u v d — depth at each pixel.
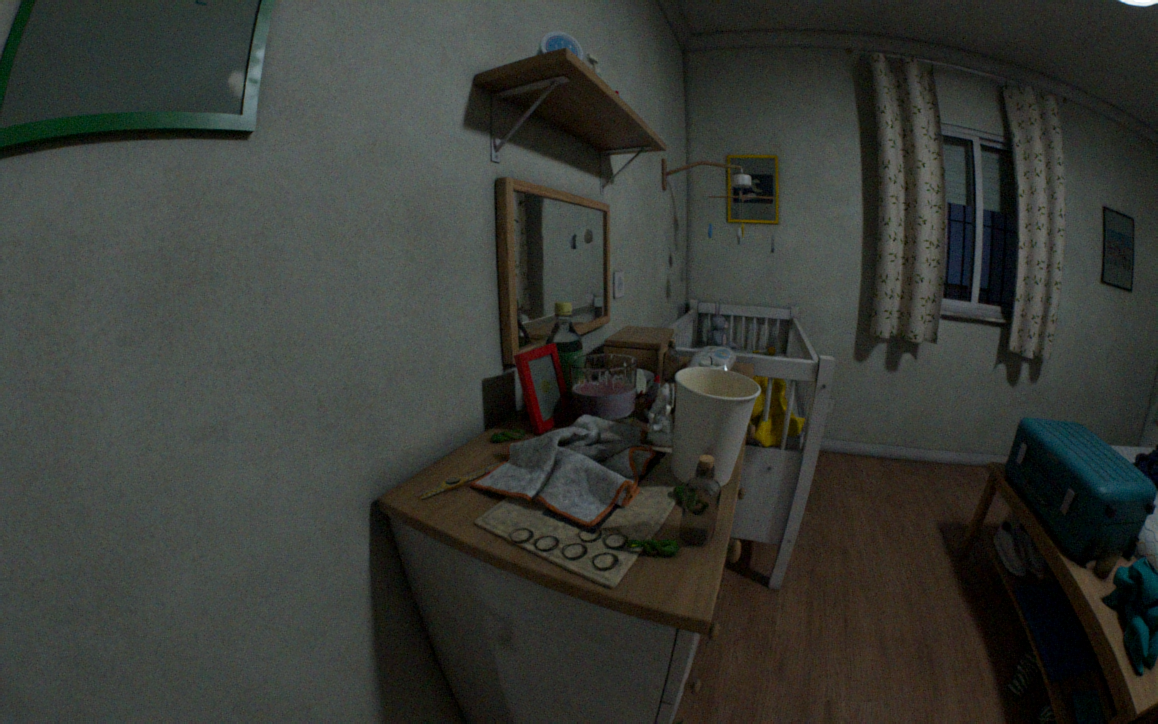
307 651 0.359
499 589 0.421
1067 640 0.391
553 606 0.387
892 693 0.684
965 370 1.696
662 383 0.929
